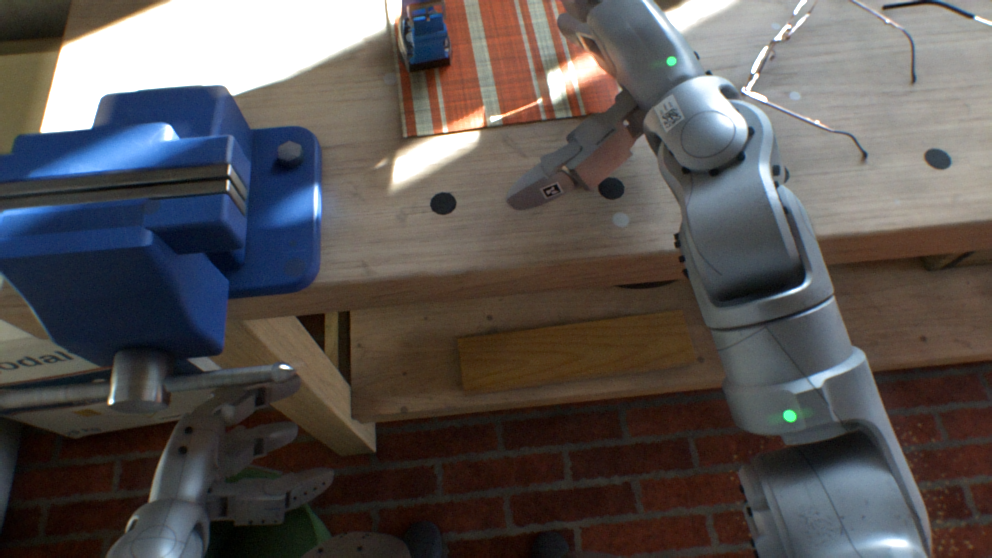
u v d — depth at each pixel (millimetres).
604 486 1196
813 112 472
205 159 305
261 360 670
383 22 514
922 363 1103
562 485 1198
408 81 485
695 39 504
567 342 1022
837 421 275
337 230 431
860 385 277
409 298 447
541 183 380
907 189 442
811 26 509
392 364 1047
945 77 485
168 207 294
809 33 506
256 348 635
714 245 288
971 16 471
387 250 424
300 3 524
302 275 401
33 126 858
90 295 306
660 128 329
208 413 503
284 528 1164
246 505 470
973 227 434
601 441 1232
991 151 455
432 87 482
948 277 1108
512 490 1195
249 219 419
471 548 1152
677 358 1009
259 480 487
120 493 1197
